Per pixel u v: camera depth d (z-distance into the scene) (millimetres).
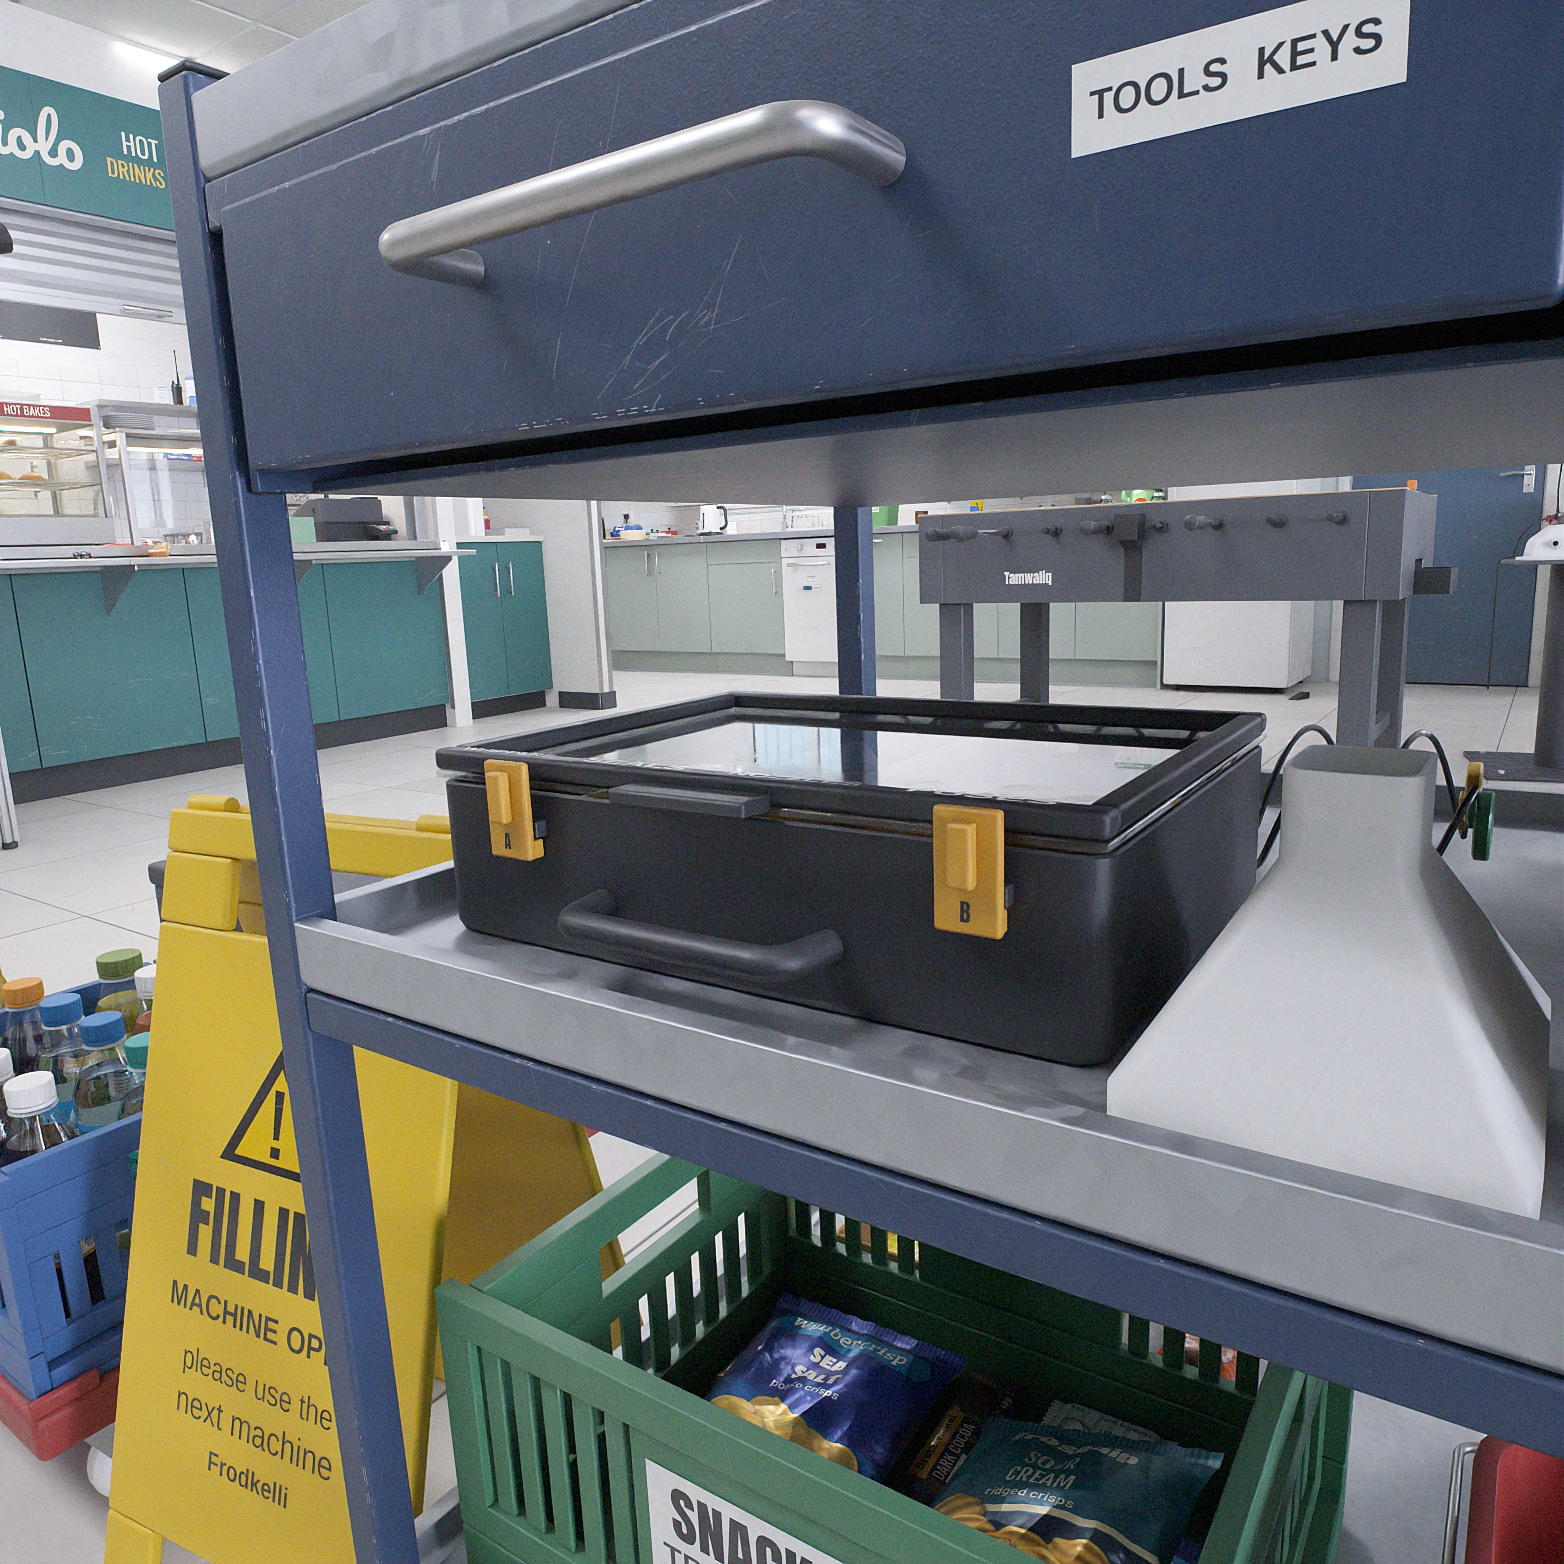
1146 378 350
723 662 7557
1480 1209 265
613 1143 1493
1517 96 214
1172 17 245
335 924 519
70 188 3894
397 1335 674
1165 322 258
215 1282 746
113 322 6113
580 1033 423
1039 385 357
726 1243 768
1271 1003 336
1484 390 295
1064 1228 323
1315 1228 279
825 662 7104
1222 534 2886
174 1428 754
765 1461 466
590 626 5883
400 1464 600
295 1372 708
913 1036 427
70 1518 917
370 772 4355
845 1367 679
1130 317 262
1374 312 235
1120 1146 306
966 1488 561
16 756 3947
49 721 4026
